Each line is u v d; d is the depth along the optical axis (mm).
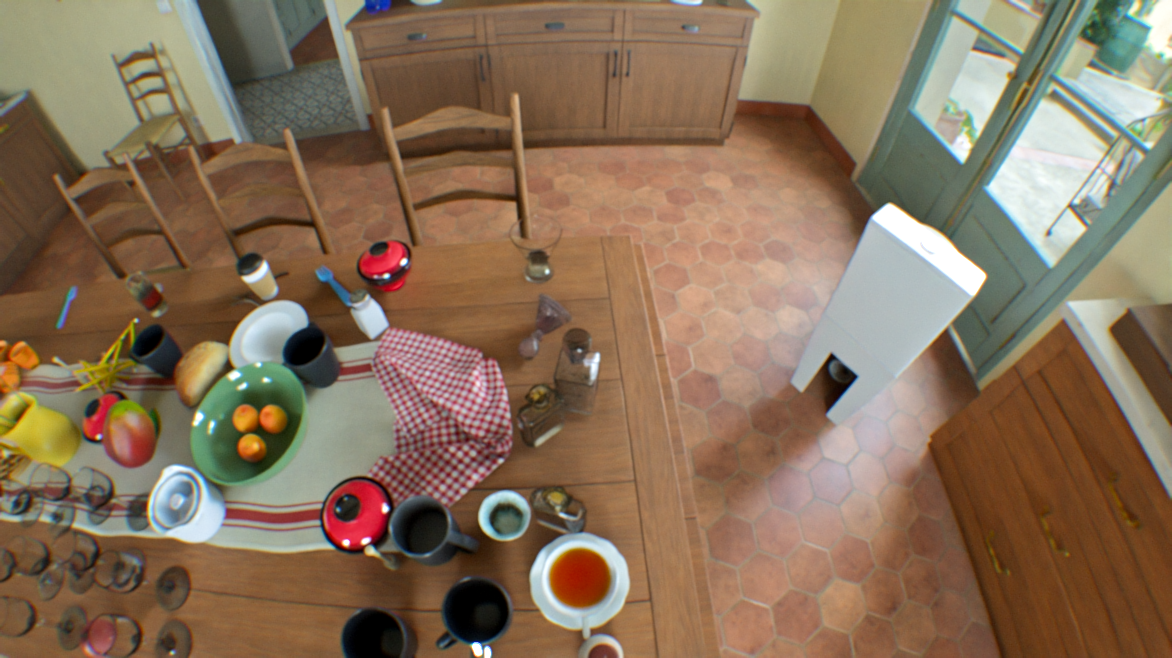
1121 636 669
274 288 957
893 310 1215
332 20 2235
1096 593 766
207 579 594
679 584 643
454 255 1045
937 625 1163
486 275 1009
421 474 729
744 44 2153
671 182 2477
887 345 1286
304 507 688
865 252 1211
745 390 1718
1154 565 634
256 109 3169
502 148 2629
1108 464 789
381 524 611
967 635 1129
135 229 1329
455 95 2281
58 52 1886
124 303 948
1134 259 983
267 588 601
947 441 1390
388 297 968
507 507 693
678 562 664
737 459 1552
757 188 2479
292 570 624
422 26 1957
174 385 811
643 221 2274
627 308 961
